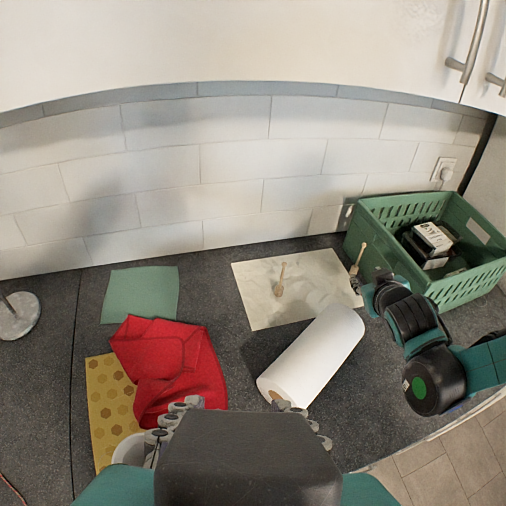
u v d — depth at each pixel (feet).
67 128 1.661
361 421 1.709
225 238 2.694
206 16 0.617
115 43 0.602
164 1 0.564
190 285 2.430
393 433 1.643
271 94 1.907
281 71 0.768
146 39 0.619
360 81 0.837
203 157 2.103
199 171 2.181
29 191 1.849
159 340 2.018
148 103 1.727
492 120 2.517
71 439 1.479
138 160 1.976
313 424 0.493
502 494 3.139
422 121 2.329
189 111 1.842
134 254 2.533
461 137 2.558
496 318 2.321
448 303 2.239
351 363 2.010
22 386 1.654
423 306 1.267
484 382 0.927
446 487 3.470
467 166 2.909
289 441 0.179
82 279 2.381
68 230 2.174
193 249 2.681
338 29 0.707
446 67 0.846
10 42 0.495
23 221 1.985
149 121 1.811
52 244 2.210
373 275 1.731
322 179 2.521
